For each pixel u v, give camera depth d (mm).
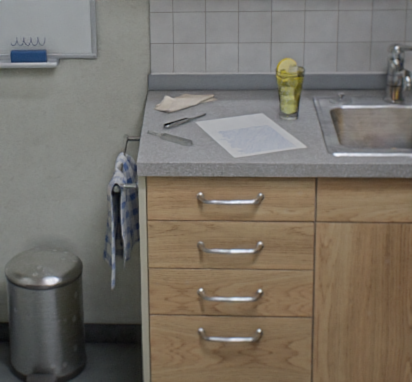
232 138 3099
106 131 3602
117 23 3488
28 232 3736
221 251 3010
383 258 3024
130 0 3462
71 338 3587
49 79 3564
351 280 3052
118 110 3576
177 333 3147
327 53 3451
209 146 3049
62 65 3546
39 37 3514
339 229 3009
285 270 3060
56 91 3574
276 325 3113
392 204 2974
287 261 3051
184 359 3170
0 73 3572
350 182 2965
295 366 3147
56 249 3669
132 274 3752
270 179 2982
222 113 3300
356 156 2949
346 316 3086
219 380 3181
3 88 3586
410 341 3093
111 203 3130
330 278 3055
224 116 3275
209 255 3065
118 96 3562
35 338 3553
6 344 3842
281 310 3098
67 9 3479
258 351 3143
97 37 3508
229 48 3472
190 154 2997
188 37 3472
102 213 3692
